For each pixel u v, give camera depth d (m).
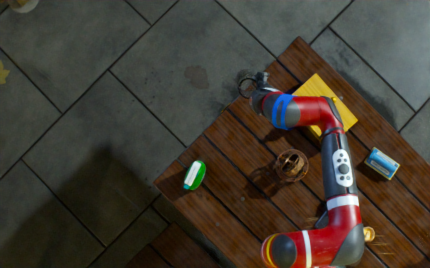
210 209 2.787
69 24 3.641
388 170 2.774
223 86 3.602
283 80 2.834
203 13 3.639
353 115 2.747
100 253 3.533
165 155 3.571
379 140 2.807
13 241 3.536
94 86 3.607
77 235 3.537
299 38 2.849
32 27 3.641
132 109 3.594
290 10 3.637
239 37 3.625
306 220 2.780
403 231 2.772
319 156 2.803
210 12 3.639
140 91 3.603
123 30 3.635
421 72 3.601
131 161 3.570
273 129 2.815
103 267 3.521
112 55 3.623
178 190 2.795
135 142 3.579
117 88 3.605
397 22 3.627
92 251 3.529
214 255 3.475
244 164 2.803
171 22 3.636
